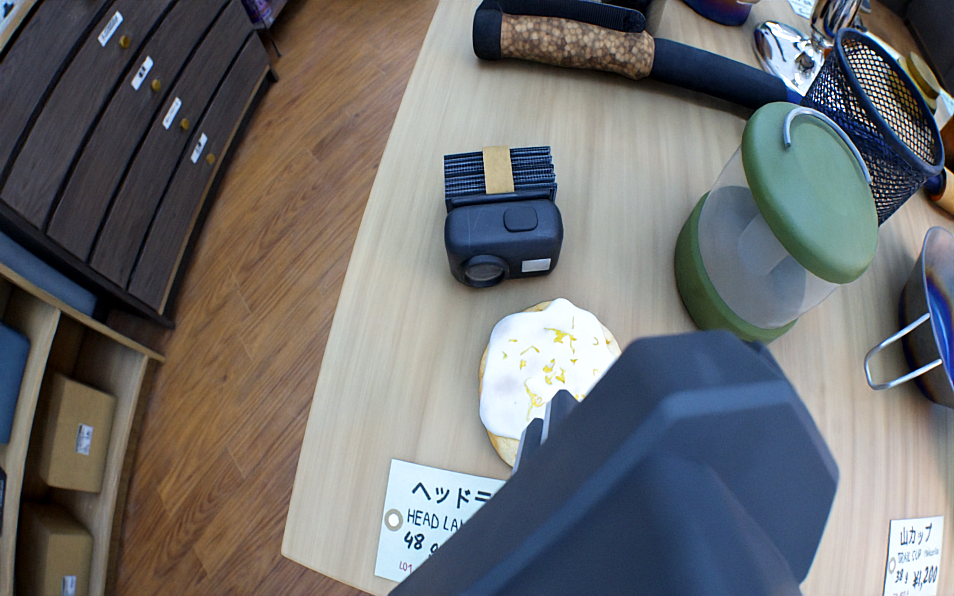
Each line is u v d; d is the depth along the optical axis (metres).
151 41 0.746
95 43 0.584
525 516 0.065
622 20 0.214
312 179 1.164
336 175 1.157
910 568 0.120
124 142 0.751
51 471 0.656
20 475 0.526
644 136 0.231
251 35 1.133
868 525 0.140
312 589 0.804
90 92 0.612
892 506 0.138
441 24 0.284
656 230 0.210
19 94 0.428
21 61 0.408
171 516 0.879
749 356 0.055
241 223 1.148
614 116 0.238
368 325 0.210
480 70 0.261
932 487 0.132
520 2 0.223
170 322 1.039
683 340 0.066
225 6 1.042
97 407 0.832
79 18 0.517
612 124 0.236
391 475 0.183
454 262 0.189
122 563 0.839
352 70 1.310
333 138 1.209
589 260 0.208
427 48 0.275
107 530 0.791
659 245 0.207
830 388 0.169
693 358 0.059
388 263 0.220
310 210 1.127
